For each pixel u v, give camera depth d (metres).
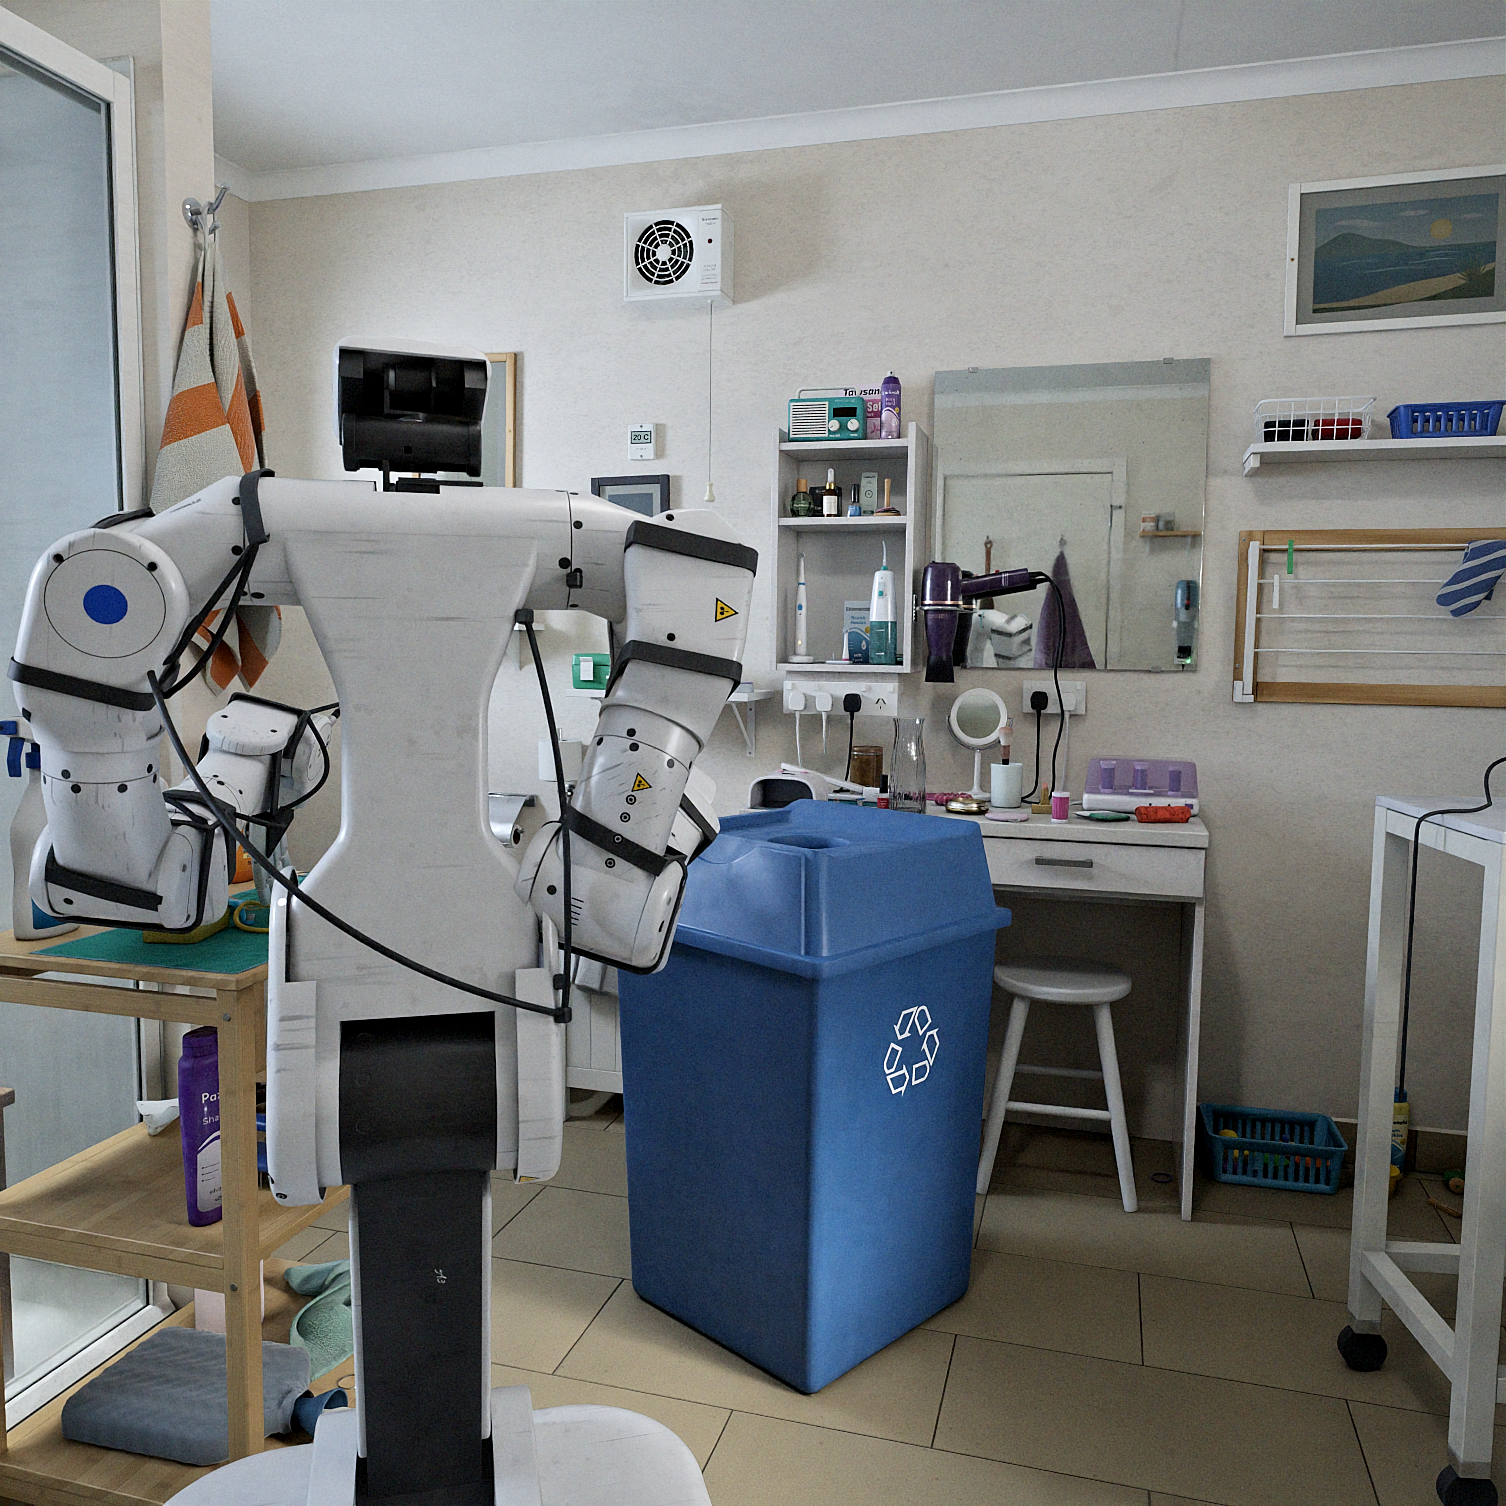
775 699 3.042
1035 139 2.768
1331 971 2.736
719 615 0.985
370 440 0.983
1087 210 2.750
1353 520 2.651
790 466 2.890
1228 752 2.759
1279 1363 1.981
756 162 2.948
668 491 3.063
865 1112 1.890
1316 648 2.691
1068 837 2.441
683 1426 1.805
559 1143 0.959
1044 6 2.366
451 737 0.963
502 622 0.976
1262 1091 2.797
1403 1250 1.937
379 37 2.521
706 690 0.976
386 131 2.991
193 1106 1.386
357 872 0.941
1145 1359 1.988
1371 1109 1.917
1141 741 2.809
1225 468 2.713
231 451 1.750
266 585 0.951
